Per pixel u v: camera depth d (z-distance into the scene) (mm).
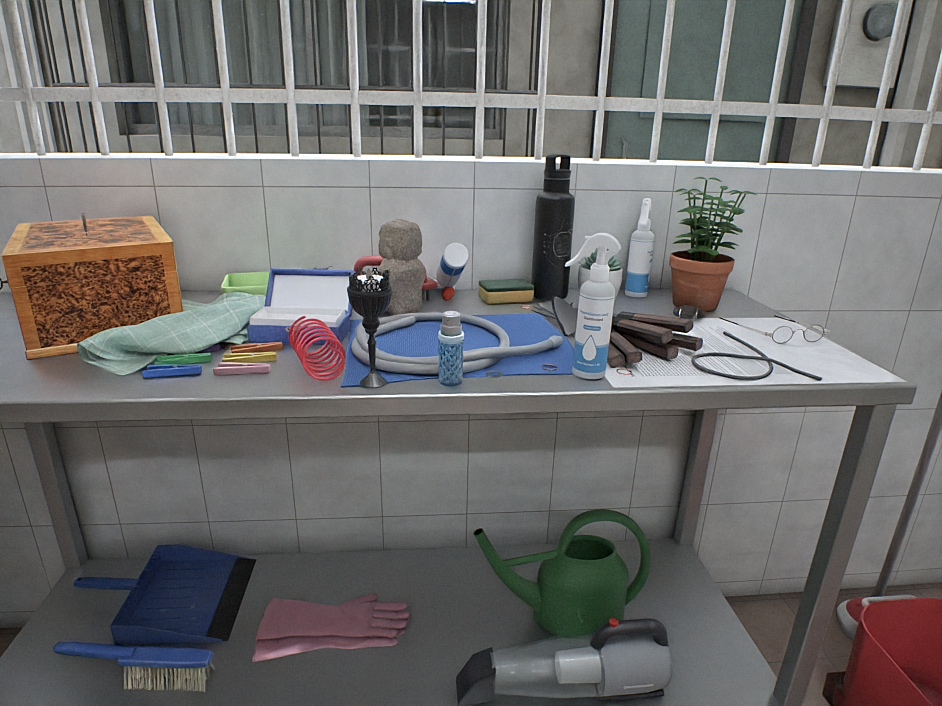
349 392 759
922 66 2882
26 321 821
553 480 1435
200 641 1167
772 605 1590
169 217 1145
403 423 1346
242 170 1126
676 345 911
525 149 2971
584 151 2998
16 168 1089
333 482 1385
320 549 1449
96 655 1054
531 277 1191
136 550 1407
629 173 1190
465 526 1461
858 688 1196
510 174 1171
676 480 1466
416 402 759
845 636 1491
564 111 2922
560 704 1059
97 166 1100
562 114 2926
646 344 900
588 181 1188
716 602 1297
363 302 721
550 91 2883
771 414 1421
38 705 1025
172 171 1115
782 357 905
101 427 1288
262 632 1176
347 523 1429
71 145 2554
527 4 2739
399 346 916
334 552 1428
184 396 737
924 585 1663
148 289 890
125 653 1056
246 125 2912
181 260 1176
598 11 2774
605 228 1226
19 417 721
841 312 1340
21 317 816
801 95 2986
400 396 755
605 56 1193
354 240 1191
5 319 1005
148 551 1411
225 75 1148
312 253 1193
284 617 1213
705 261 1113
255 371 806
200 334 864
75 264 830
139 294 885
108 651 1055
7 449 1287
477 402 766
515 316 1070
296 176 1138
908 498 1371
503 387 783
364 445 1358
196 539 1410
